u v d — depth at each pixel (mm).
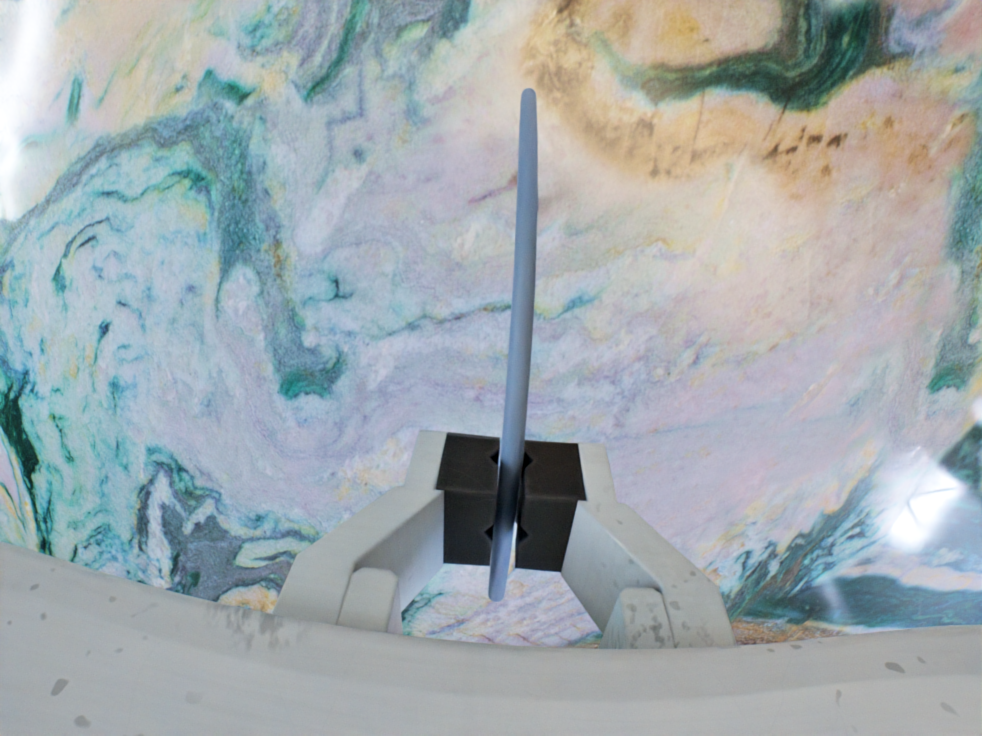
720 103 169
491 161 186
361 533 66
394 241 202
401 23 167
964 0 141
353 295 213
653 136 177
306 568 60
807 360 206
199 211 203
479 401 229
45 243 215
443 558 85
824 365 206
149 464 267
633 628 55
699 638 53
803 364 207
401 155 188
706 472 234
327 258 207
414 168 190
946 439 215
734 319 202
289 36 171
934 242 177
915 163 166
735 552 254
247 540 283
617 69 168
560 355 216
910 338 196
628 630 54
